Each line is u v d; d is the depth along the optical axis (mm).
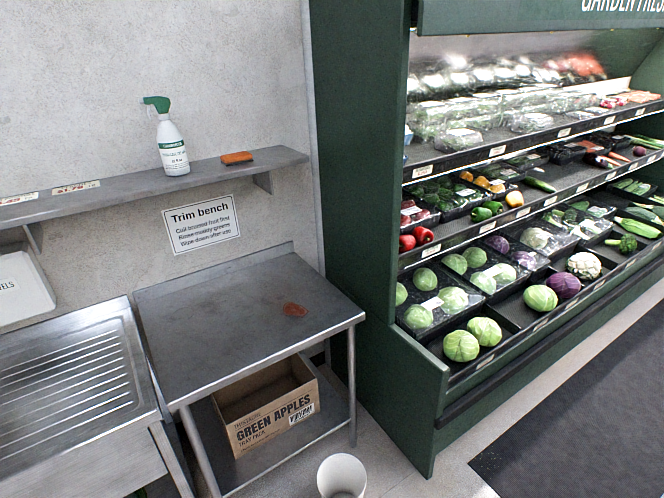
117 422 1074
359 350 1941
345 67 1330
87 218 1352
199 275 1671
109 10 1153
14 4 1035
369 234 1528
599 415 2007
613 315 2497
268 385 1985
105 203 1140
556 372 2281
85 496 1097
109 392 1177
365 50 1216
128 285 1533
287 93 1574
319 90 1518
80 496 1088
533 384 2211
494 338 1606
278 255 1865
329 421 1787
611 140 2728
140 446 1134
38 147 1193
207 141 1475
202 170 1353
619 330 2573
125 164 1350
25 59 1093
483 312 1859
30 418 1103
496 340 1613
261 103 1531
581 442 1880
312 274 1715
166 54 1282
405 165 1472
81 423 1079
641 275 2346
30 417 1106
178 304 1556
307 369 1791
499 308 1884
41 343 1384
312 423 1781
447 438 1729
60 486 1038
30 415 1112
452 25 1057
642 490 1668
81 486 1076
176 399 1136
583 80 2601
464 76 1886
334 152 1564
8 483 944
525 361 1786
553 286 1913
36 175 1219
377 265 1548
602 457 1808
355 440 1888
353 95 1341
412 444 1762
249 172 1356
